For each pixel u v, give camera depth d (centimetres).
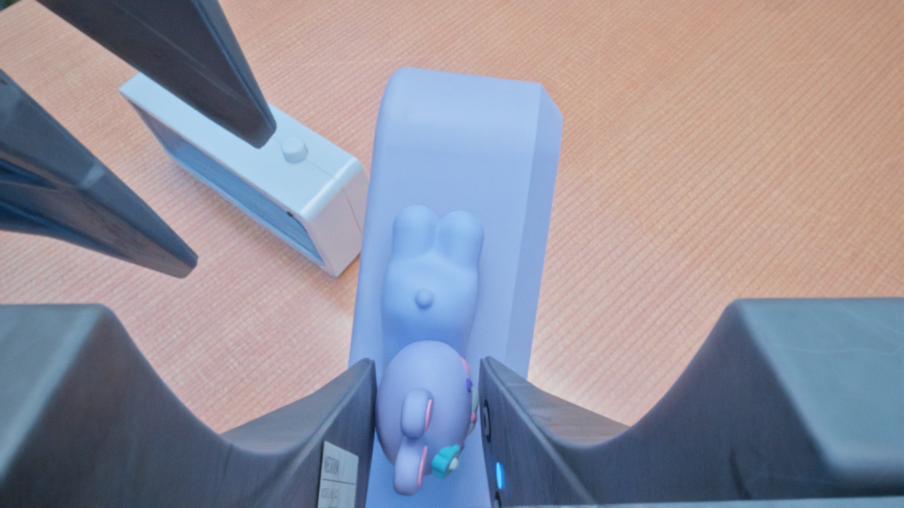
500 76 53.2
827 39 53.1
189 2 13.3
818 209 45.6
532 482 8.4
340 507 9.6
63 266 46.9
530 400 9.8
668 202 46.6
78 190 11.4
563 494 6.8
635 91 51.7
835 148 48.0
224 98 15.5
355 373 12.1
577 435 7.6
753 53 52.9
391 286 13.8
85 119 53.6
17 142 10.1
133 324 44.4
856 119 49.1
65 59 57.0
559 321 42.8
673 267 44.1
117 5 14.1
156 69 15.5
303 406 9.4
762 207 46.0
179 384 42.2
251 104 15.4
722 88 51.3
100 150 51.9
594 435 7.6
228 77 14.8
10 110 10.0
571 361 41.4
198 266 46.3
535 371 41.2
